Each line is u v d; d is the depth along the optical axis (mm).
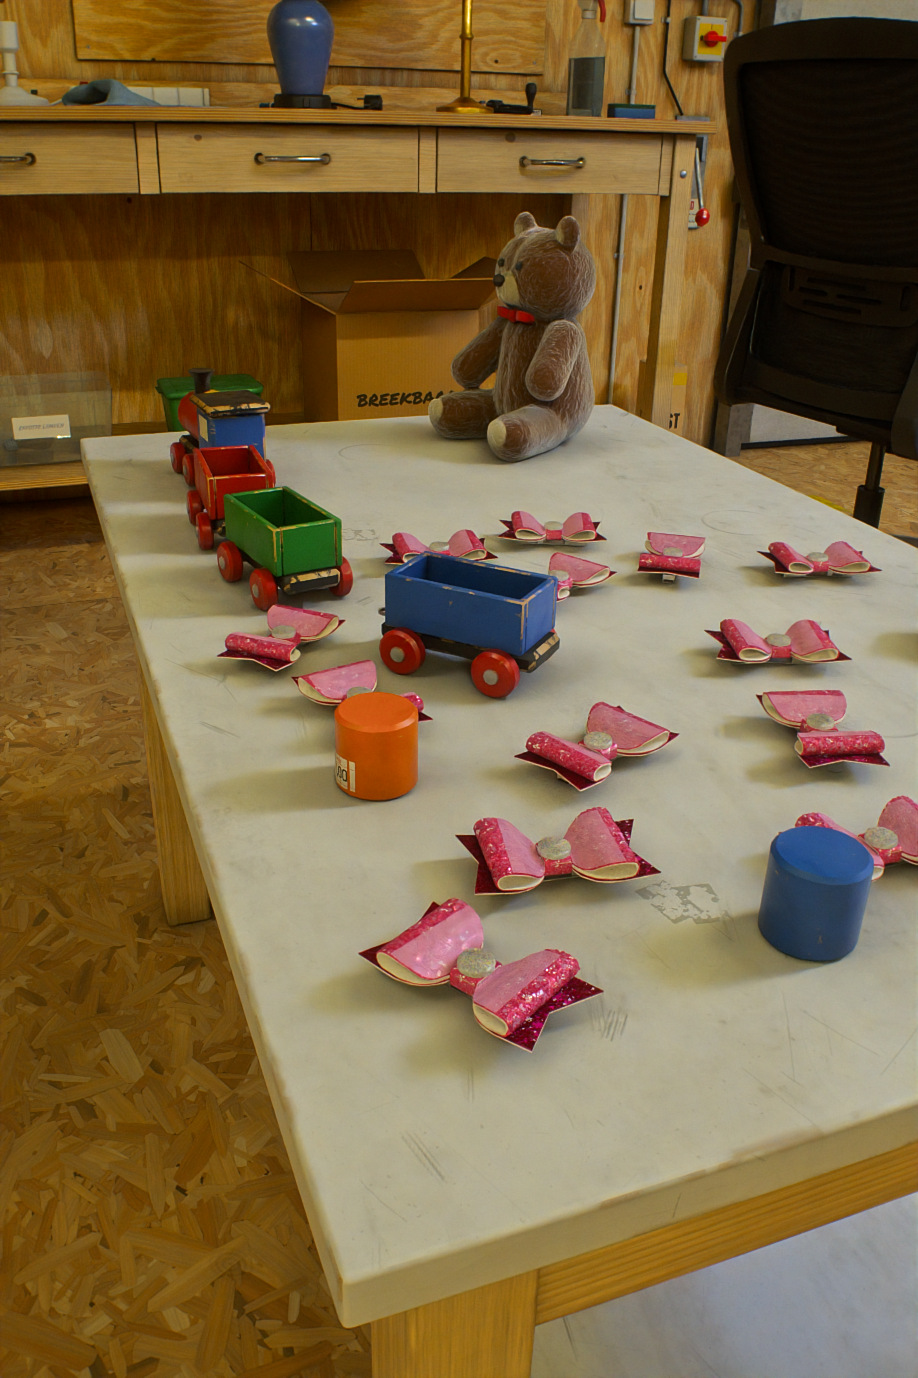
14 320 2620
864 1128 381
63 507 2778
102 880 1426
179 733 606
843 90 1684
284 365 2884
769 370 2010
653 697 657
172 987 1253
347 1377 861
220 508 842
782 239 1968
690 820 541
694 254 3147
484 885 473
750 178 1928
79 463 2397
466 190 2299
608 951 454
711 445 3419
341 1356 876
